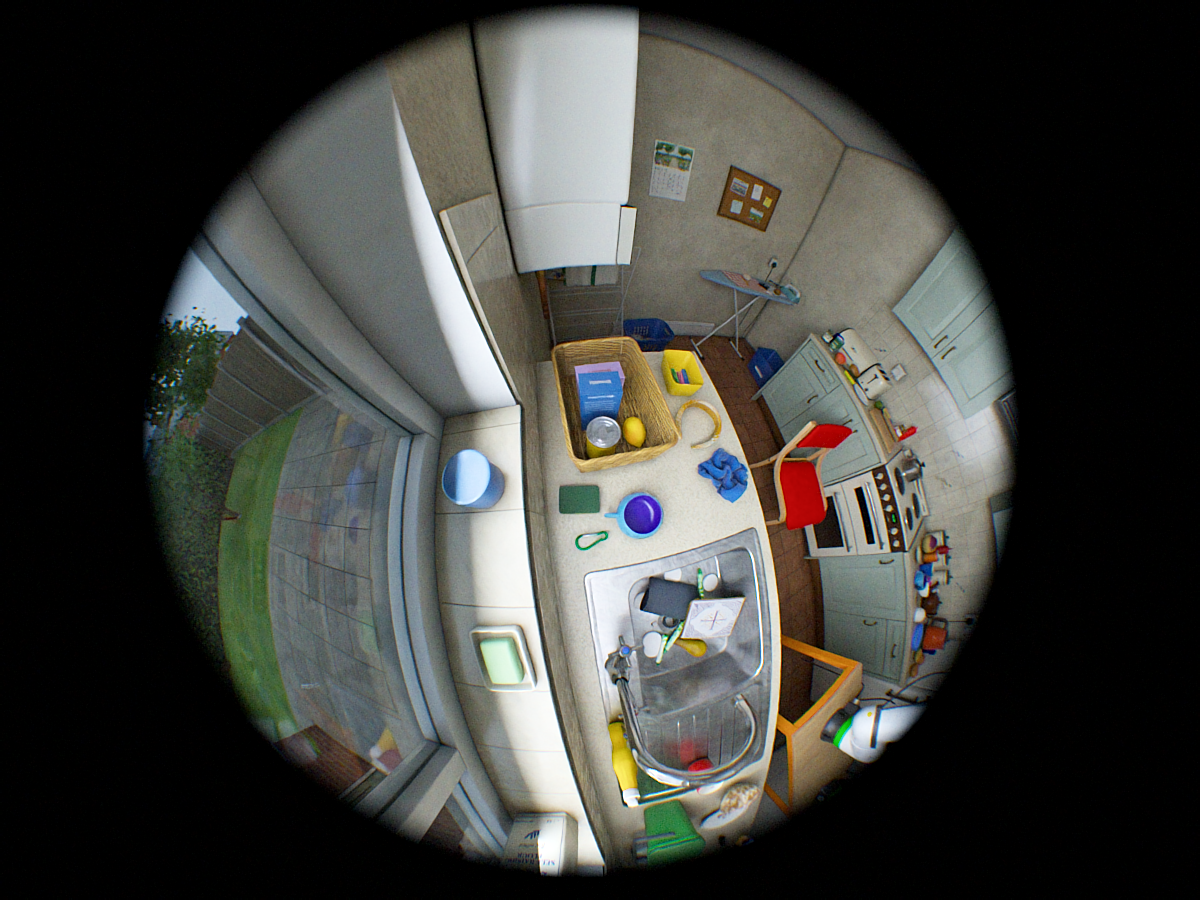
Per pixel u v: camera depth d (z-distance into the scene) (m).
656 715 0.250
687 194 0.787
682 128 0.364
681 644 0.433
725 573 0.516
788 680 0.596
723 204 0.793
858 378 0.692
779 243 0.953
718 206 0.822
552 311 1.705
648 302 1.701
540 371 0.680
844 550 0.700
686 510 0.487
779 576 1.043
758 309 1.692
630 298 1.655
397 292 0.148
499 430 0.364
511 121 0.118
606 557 0.449
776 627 0.317
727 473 0.486
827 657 0.263
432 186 0.081
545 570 0.363
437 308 0.184
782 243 0.942
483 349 0.257
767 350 1.688
